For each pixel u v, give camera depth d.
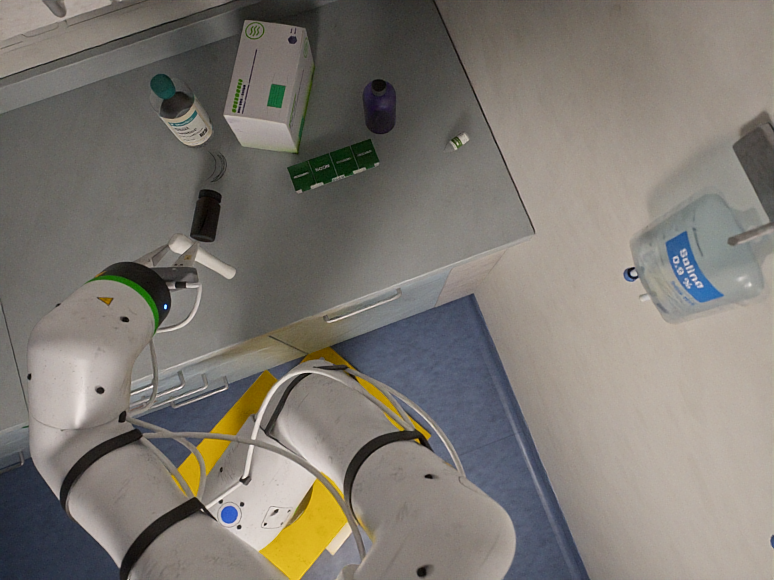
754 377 0.595
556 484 1.693
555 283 1.081
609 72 0.654
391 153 1.113
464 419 1.896
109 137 1.123
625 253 0.771
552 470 1.678
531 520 1.837
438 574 0.435
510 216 1.087
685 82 0.537
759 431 0.620
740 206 0.525
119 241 1.084
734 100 0.486
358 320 1.523
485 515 0.450
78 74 1.107
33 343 0.578
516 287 1.352
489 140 1.116
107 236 1.086
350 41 1.157
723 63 0.483
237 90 0.999
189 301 1.062
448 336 1.947
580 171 0.814
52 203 1.099
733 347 0.612
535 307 1.261
